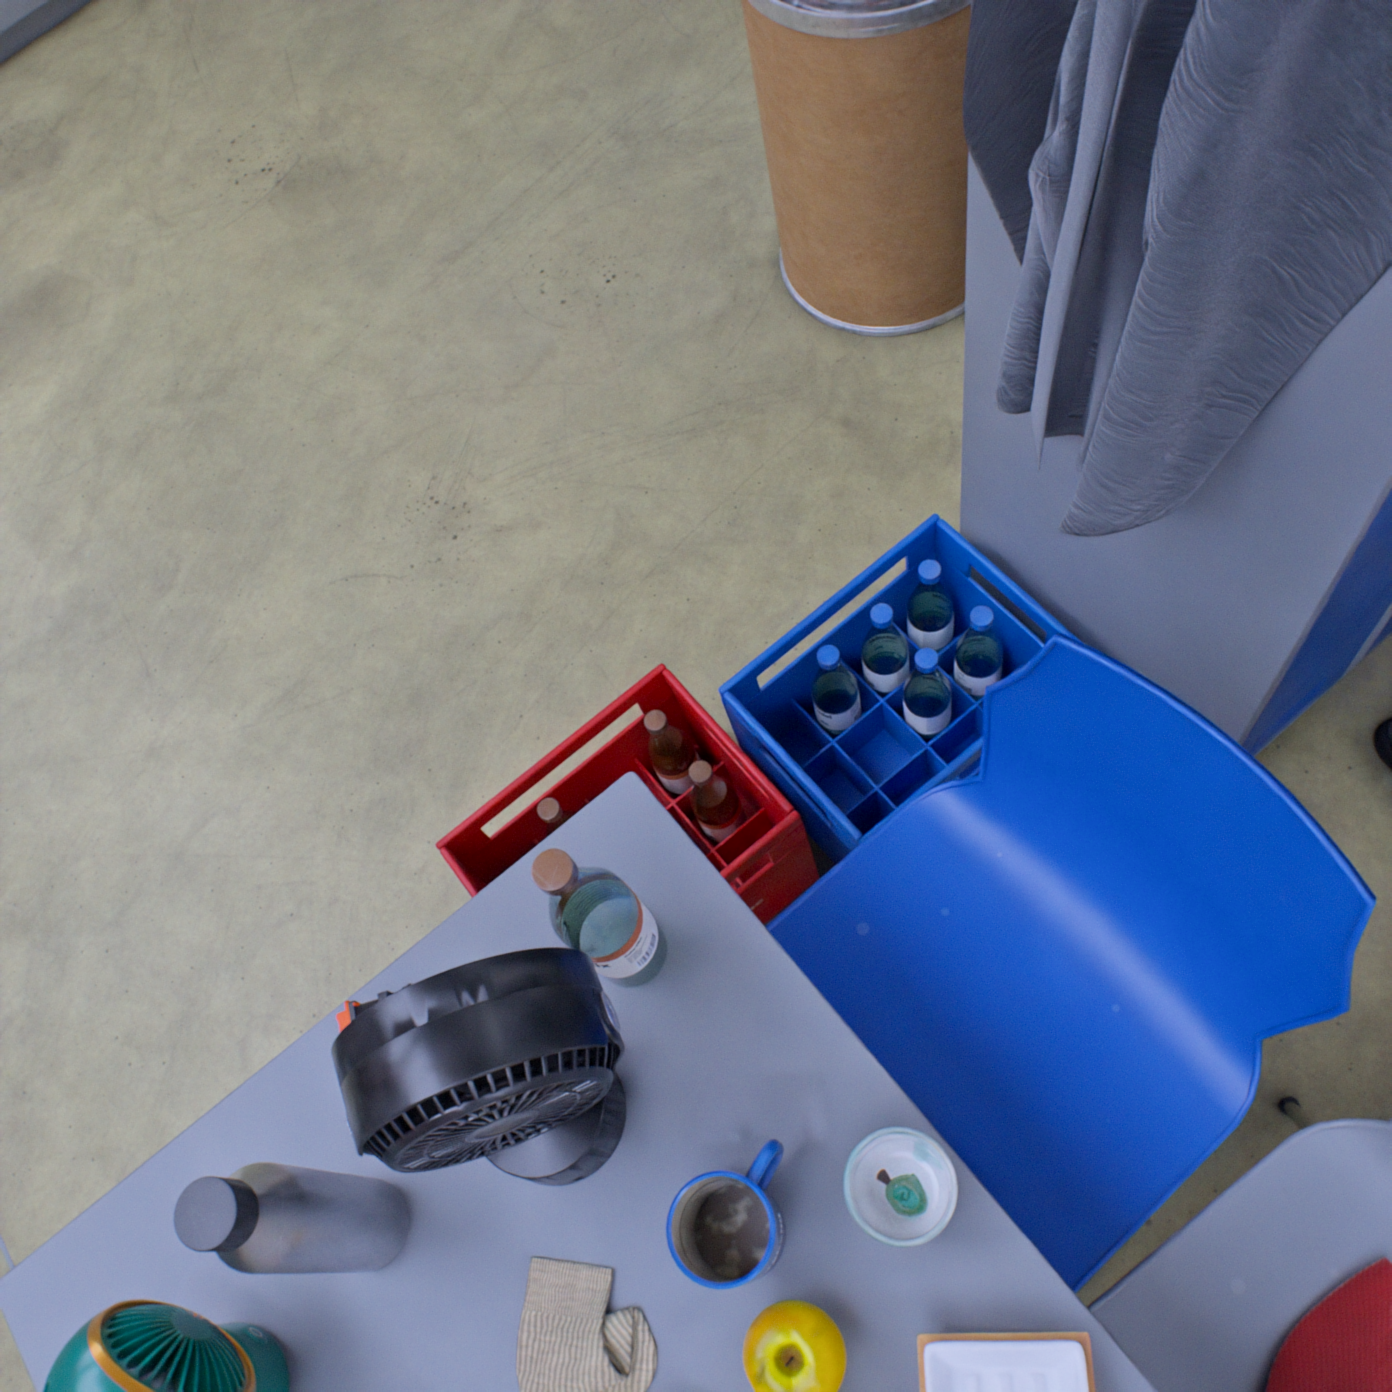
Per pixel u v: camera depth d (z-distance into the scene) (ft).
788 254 7.254
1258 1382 3.610
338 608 7.264
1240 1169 5.159
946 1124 4.092
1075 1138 3.981
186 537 7.720
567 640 6.869
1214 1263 3.726
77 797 7.081
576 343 7.742
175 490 7.900
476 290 8.100
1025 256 3.630
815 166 6.318
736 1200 3.249
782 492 6.992
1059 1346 2.842
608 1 9.065
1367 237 2.817
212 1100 6.174
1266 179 2.779
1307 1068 5.266
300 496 7.672
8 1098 6.393
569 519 7.201
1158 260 2.875
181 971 6.500
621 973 3.365
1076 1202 3.878
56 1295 3.510
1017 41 3.062
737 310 7.600
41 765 7.224
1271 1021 3.758
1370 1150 3.727
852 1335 3.081
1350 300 2.987
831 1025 3.407
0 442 8.410
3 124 9.961
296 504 7.652
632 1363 3.140
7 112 10.020
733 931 3.569
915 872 4.426
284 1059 3.673
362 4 9.644
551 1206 3.353
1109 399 3.344
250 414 8.043
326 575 7.380
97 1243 3.550
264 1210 2.758
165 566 7.657
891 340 7.280
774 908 5.916
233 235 8.803
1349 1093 5.193
